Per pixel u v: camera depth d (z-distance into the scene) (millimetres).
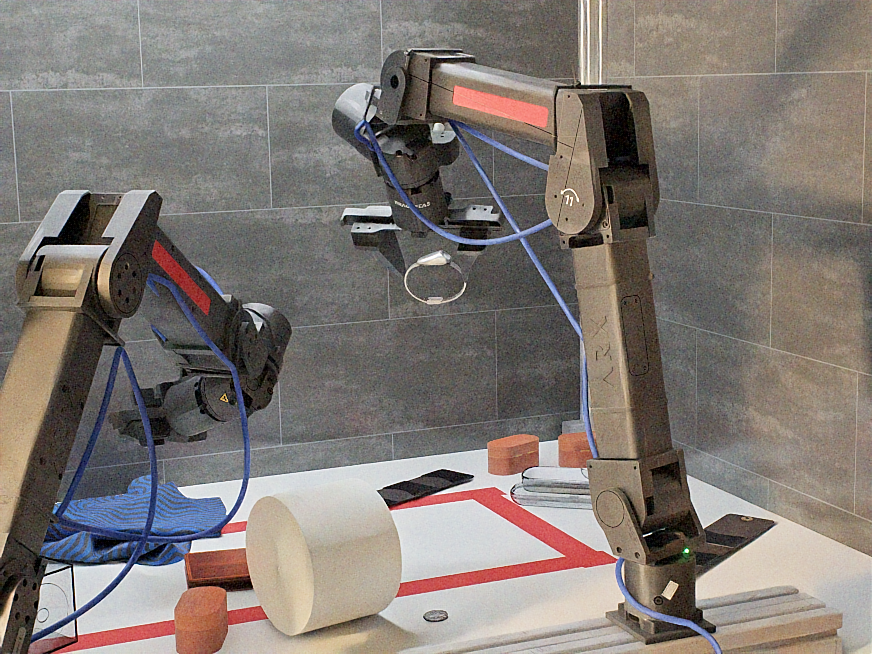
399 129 1430
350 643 1345
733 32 1711
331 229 1911
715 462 1824
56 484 1102
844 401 1575
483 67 1352
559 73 2003
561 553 1585
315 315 1921
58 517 1106
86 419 1827
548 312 2050
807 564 1534
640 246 1241
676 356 1890
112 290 1140
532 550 1599
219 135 1837
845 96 1531
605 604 1430
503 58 1968
